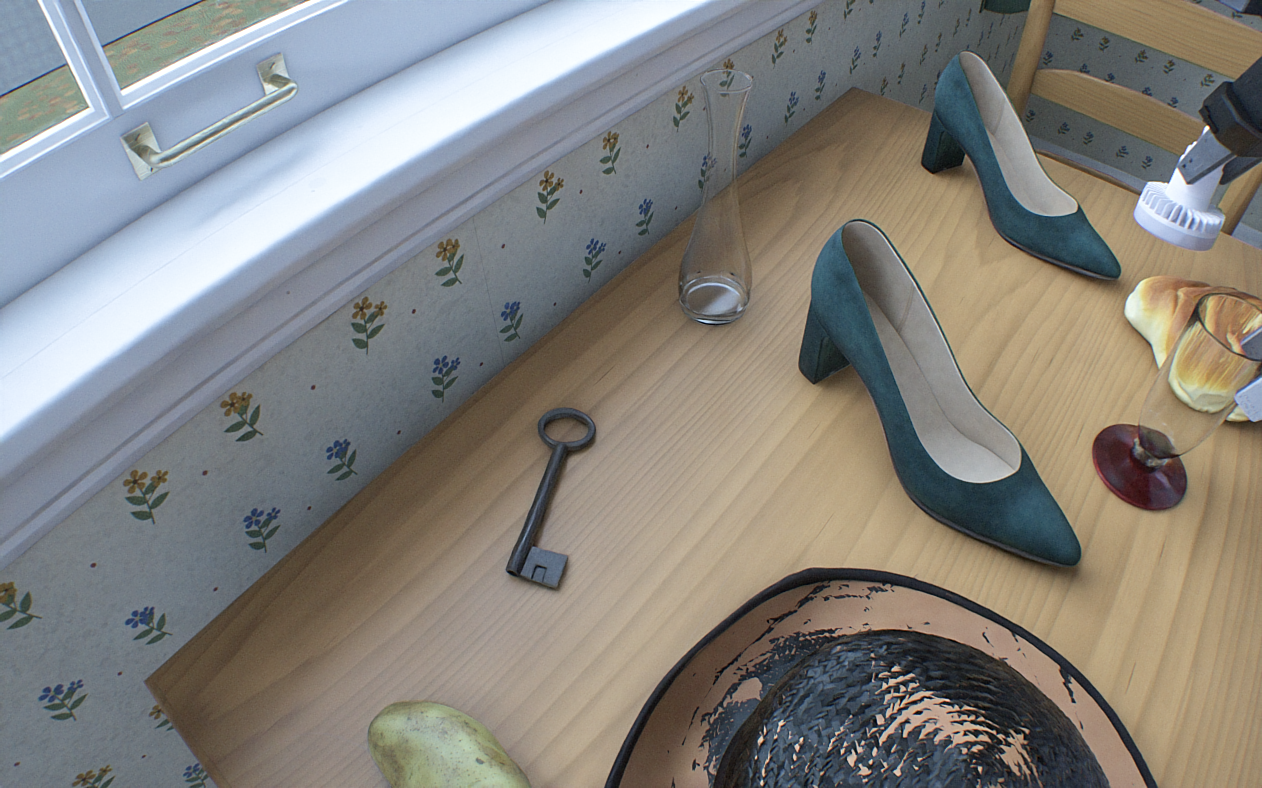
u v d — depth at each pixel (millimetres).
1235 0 442
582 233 652
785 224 664
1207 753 335
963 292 597
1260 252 632
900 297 484
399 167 407
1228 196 801
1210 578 407
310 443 501
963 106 639
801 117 907
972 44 1438
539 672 398
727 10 586
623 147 640
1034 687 290
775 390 532
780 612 408
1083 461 476
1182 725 347
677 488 479
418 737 330
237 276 351
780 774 268
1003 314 578
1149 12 759
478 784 313
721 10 579
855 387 531
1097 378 527
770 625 405
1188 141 810
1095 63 1776
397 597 430
